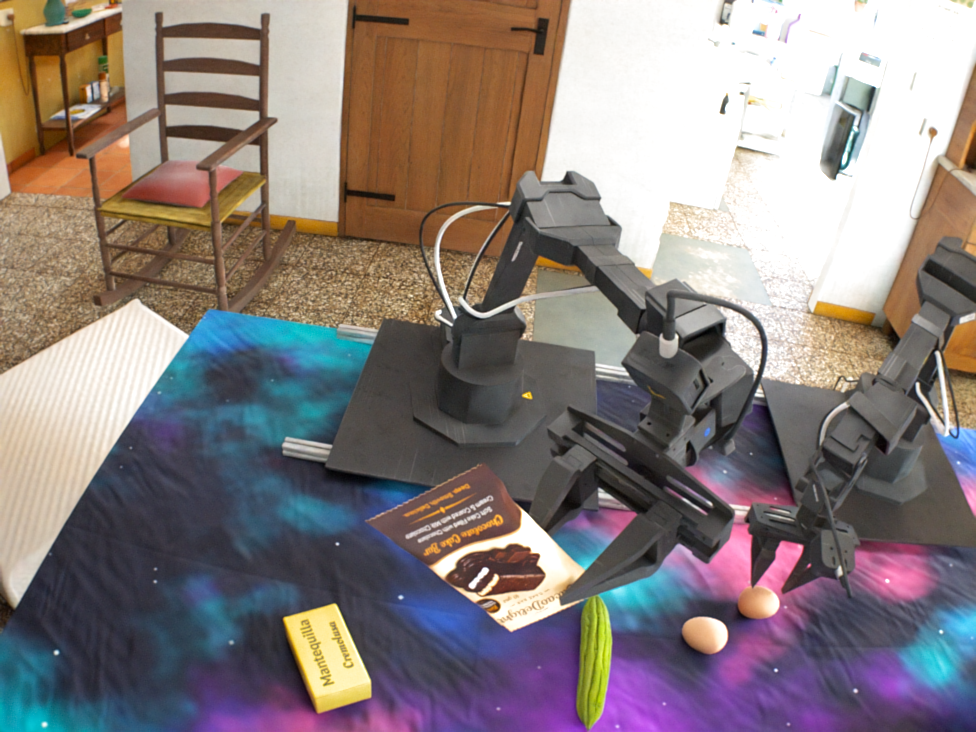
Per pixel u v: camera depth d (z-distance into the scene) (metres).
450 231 3.157
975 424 2.684
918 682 0.789
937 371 2.994
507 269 0.897
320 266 2.979
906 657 0.824
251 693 0.706
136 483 0.917
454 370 1.040
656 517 0.457
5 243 2.866
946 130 2.605
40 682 0.648
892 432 0.728
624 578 0.460
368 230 3.183
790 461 1.094
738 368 0.524
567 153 2.896
